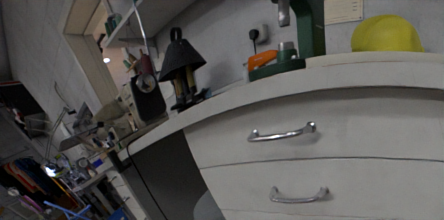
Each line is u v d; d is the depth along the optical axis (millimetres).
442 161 326
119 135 189
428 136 292
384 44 387
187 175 788
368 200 386
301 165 335
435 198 374
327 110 267
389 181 354
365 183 359
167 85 495
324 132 292
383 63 195
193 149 295
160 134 220
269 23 457
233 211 429
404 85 214
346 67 198
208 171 340
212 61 506
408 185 357
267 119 271
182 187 759
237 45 491
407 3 454
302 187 370
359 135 296
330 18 485
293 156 322
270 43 523
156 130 211
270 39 511
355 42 391
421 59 233
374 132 292
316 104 260
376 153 317
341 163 332
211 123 261
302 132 264
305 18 248
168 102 573
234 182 363
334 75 205
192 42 394
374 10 476
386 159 325
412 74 203
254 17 419
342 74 204
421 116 271
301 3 210
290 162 331
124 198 409
